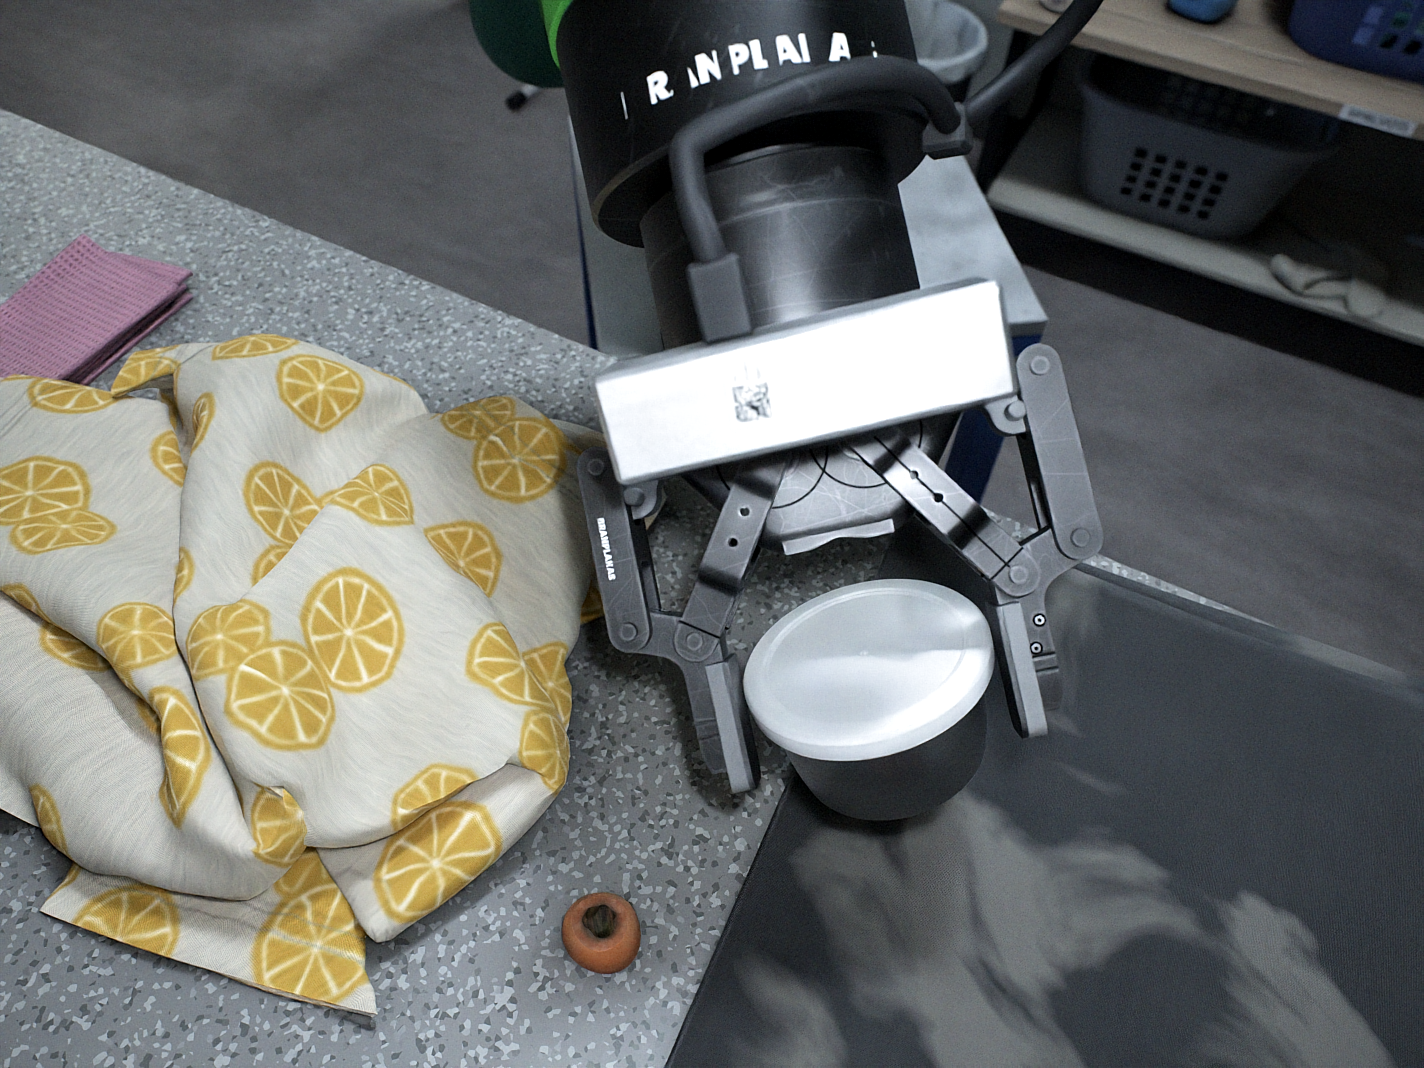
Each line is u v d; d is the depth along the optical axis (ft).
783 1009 1.093
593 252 2.821
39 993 1.099
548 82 2.455
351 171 6.995
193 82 7.599
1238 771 1.273
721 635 0.966
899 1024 1.088
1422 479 5.594
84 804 1.115
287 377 1.436
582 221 2.905
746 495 0.931
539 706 1.180
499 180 6.982
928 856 1.197
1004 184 6.340
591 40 0.884
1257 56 5.157
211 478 1.295
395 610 1.255
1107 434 5.728
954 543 0.916
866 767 0.948
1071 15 0.953
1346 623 5.016
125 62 7.736
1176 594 1.453
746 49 0.821
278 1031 1.084
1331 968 1.135
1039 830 1.220
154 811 1.111
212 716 1.091
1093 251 6.705
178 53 7.833
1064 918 1.159
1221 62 5.111
